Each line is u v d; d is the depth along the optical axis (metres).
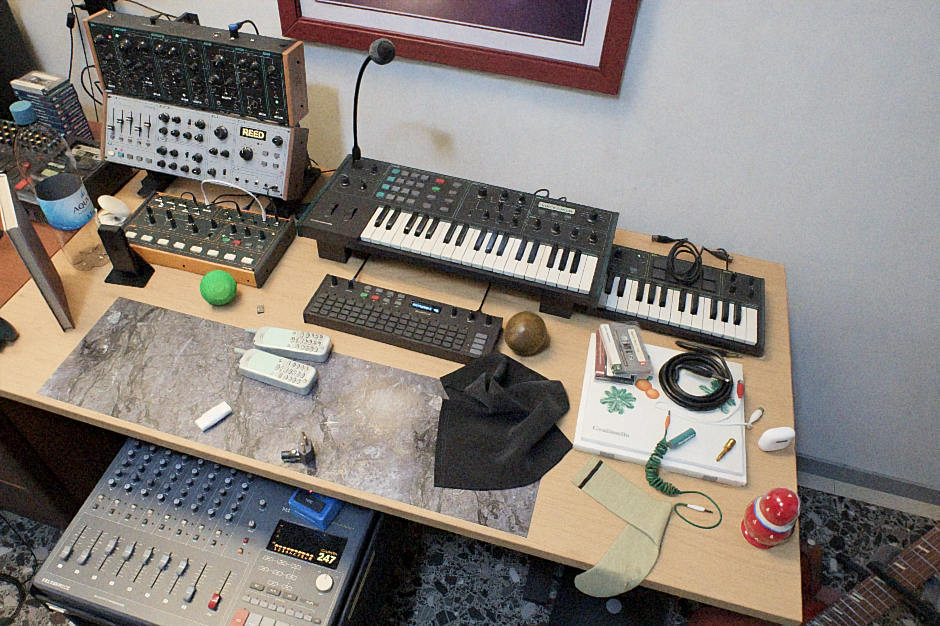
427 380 1.161
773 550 0.979
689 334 1.225
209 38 1.210
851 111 1.188
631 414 1.093
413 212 1.301
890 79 1.131
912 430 1.704
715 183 1.368
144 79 1.292
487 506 1.009
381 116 1.478
